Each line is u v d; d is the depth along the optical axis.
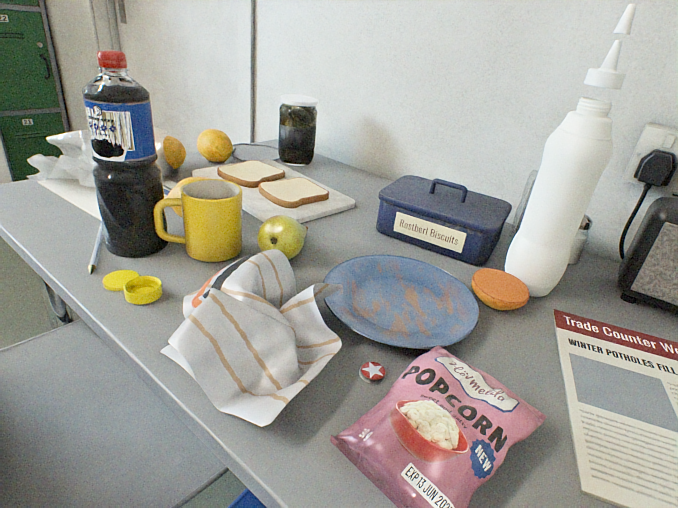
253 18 1.145
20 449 0.618
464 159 0.901
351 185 0.944
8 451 0.610
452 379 0.393
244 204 0.761
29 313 1.512
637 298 0.625
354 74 1.006
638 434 0.412
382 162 1.034
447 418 0.347
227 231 0.583
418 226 0.700
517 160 0.834
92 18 1.663
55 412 0.680
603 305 0.624
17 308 1.527
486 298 0.562
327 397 0.413
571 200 0.542
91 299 0.500
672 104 0.661
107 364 0.772
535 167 0.817
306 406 0.401
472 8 0.798
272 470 0.342
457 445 0.328
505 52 0.787
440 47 0.859
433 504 0.302
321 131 1.125
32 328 1.450
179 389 0.401
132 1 1.610
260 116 1.253
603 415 0.428
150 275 0.556
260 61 1.184
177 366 0.425
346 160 1.102
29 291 1.617
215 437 0.362
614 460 0.383
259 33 1.153
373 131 1.022
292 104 0.941
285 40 1.104
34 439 0.636
